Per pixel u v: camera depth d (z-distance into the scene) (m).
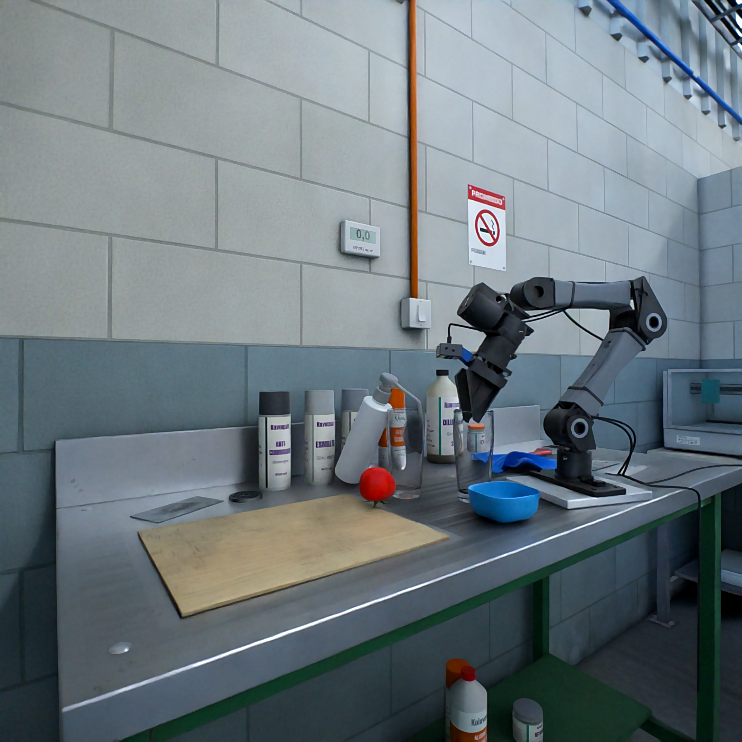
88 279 0.836
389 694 1.228
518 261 1.560
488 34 1.484
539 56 1.645
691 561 2.246
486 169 1.471
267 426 0.917
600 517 0.735
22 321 0.779
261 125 1.032
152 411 0.897
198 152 0.952
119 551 0.602
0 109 0.762
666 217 2.238
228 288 0.986
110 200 0.858
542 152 1.647
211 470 0.945
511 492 0.784
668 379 2.040
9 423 0.768
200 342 0.952
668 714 1.480
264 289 1.034
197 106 0.951
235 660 0.385
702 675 1.131
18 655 0.770
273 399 0.919
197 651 0.384
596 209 1.857
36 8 0.791
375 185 1.215
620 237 1.969
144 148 0.892
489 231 1.474
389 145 1.243
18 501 0.773
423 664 1.298
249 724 1.003
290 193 1.072
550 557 0.646
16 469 0.772
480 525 0.702
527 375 1.583
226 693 0.381
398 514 0.760
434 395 1.192
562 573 1.698
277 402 0.921
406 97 1.280
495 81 1.502
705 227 2.455
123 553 0.595
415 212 1.267
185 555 0.574
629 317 0.913
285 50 1.067
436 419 1.188
